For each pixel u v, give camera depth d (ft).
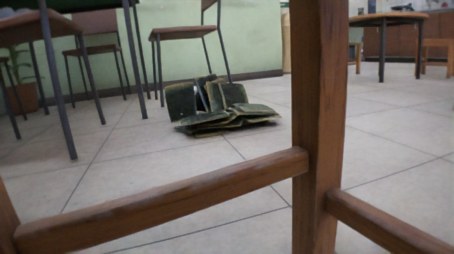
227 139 2.480
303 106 0.652
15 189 1.717
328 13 0.545
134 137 2.849
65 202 1.501
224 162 1.926
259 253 0.996
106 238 0.455
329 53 0.575
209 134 2.627
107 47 5.702
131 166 2.007
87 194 1.591
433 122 2.440
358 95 4.251
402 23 6.087
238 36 8.526
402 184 1.376
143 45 7.667
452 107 2.986
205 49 5.807
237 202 1.373
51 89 7.144
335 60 0.590
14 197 1.591
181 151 2.254
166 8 7.559
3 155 2.620
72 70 7.201
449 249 0.423
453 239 0.902
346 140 2.163
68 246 0.423
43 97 5.330
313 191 0.691
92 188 1.672
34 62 5.060
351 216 0.613
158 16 7.555
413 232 0.489
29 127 4.174
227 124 2.706
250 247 1.033
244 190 0.588
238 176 0.570
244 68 8.922
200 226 1.197
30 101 6.176
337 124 0.651
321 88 0.590
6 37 2.246
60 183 1.782
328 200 0.680
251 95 5.263
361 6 17.569
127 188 1.639
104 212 0.449
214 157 2.044
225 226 1.182
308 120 0.646
